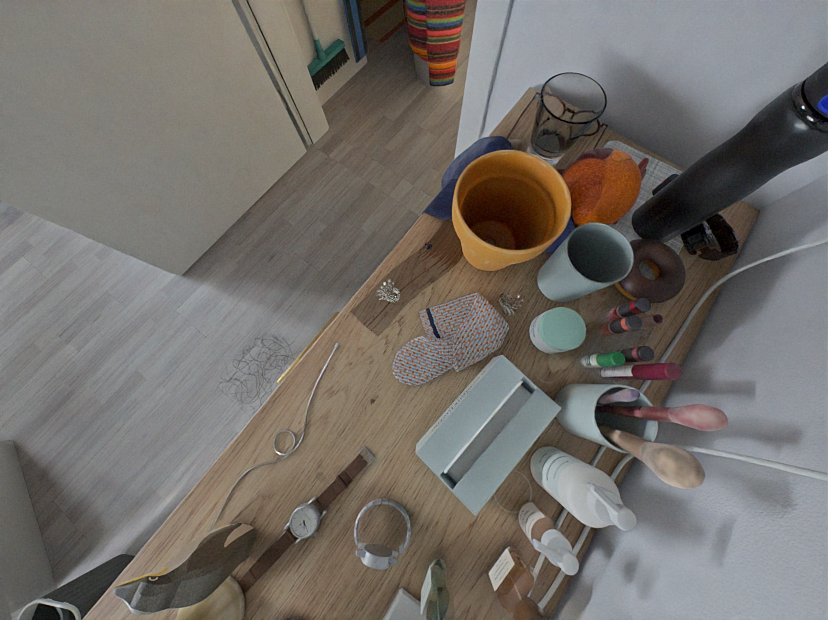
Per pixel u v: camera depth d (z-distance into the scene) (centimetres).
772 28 34.2
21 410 111.6
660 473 23.4
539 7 46.0
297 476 38.0
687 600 24.7
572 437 39.1
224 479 38.0
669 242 45.9
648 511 32.8
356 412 40.0
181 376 114.6
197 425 109.9
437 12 110.0
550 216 36.6
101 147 80.4
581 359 41.7
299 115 127.2
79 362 116.1
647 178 48.9
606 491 26.2
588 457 38.4
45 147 72.1
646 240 42.2
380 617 34.2
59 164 75.8
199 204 112.7
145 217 99.9
